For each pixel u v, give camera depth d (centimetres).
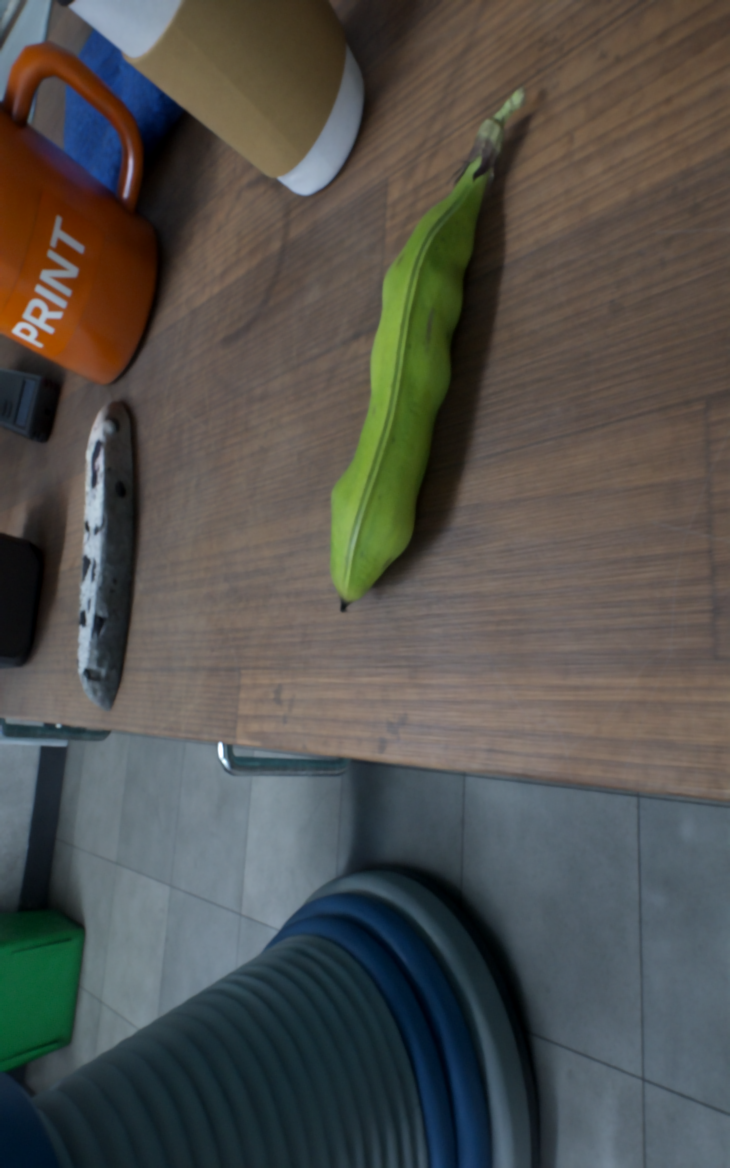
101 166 35.7
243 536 23.3
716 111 13.8
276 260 24.7
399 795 124.3
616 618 13.6
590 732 13.6
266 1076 76.1
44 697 33.0
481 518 16.3
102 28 17.7
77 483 34.6
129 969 177.6
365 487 15.8
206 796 166.2
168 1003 163.3
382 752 17.3
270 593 21.7
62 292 28.1
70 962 192.3
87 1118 66.7
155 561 27.4
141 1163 63.8
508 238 17.2
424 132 20.1
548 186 16.5
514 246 17.0
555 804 103.0
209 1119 69.8
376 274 20.6
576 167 16.1
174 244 31.1
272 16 18.2
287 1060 78.2
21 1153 56.5
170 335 29.8
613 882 95.1
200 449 26.3
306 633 20.1
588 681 13.8
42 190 26.5
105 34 18.0
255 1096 73.4
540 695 14.5
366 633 18.4
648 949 90.5
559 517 14.8
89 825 206.0
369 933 101.5
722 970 84.2
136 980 174.5
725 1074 82.2
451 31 20.0
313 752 19.2
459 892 112.1
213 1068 74.7
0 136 25.4
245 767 40.9
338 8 24.6
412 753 16.6
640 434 13.8
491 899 107.9
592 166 15.7
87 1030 187.3
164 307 30.7
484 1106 88.8
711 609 12.3
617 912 94.1
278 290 24.3
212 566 24.4
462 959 98.6
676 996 87.3
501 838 108.4
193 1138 67.3
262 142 20.8
